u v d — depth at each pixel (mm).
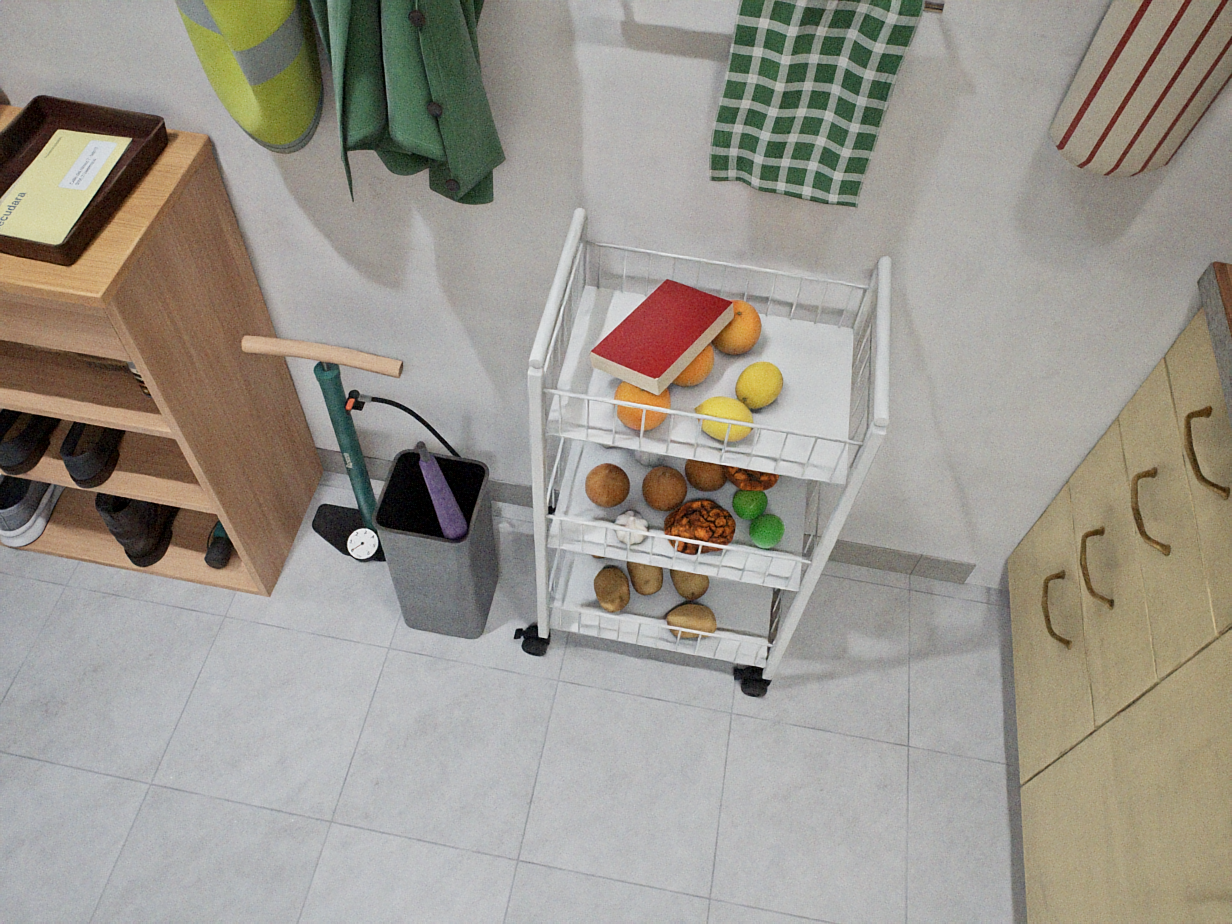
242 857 1627
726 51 1137
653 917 1602
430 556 1612
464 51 1050
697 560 1493
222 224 1466
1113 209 1214
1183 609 1219
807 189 1203
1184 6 909
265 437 1752
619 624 1725
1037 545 1737
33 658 1808
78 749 1716
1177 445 1304
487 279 1520
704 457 1280
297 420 1885
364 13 1004
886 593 1964
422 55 1028
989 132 1159
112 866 1609
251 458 1709
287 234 1518
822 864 1660
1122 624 1371
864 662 1876
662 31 1131
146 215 1273
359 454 1770
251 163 1411
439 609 1777
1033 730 1613
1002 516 1779
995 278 1337
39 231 1237
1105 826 1317
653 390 1235
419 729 1765
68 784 1681
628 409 1253
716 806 1709
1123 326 1364
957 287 1362
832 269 1377
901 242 1316
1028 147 1166
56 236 1233
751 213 1323
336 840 1649
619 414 1269
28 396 1509
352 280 1578
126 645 1832
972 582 1981
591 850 1658
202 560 1921
